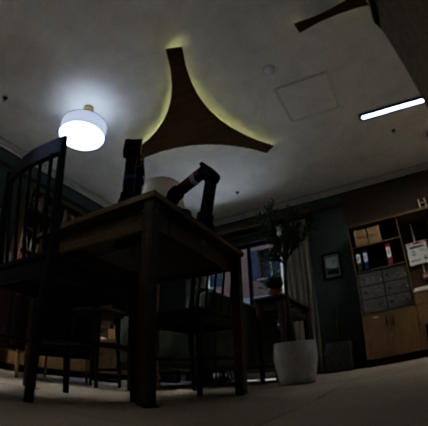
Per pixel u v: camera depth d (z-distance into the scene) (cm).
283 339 281.9
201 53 309.1
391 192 497.3
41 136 405.5
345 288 480.9
